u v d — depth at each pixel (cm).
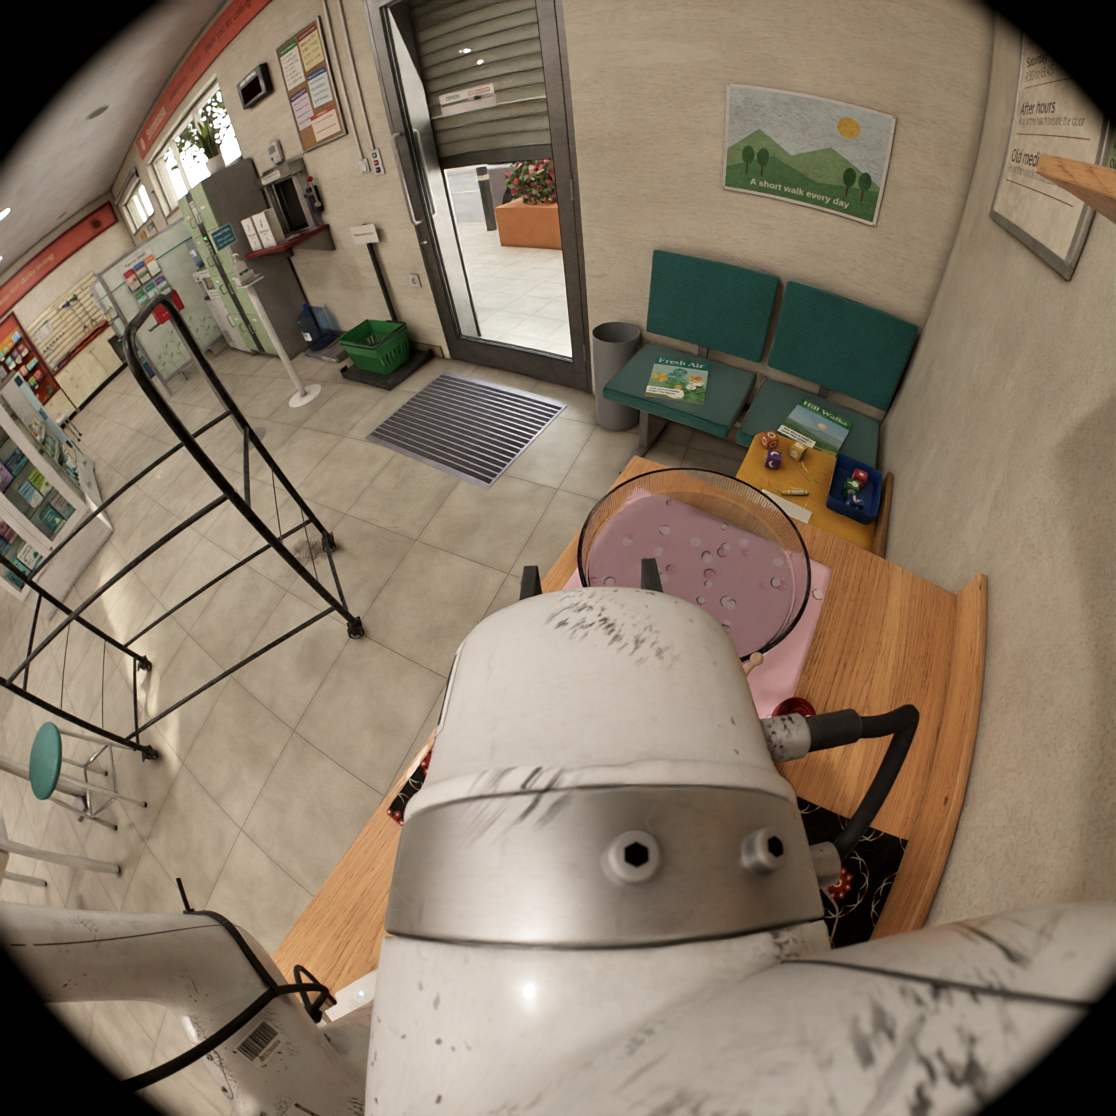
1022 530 36.1
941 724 38.2
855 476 107.2
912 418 100.5
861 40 46.0
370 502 191.3
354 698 138.7
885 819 34.1
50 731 81.5
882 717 8.7
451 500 186.8
